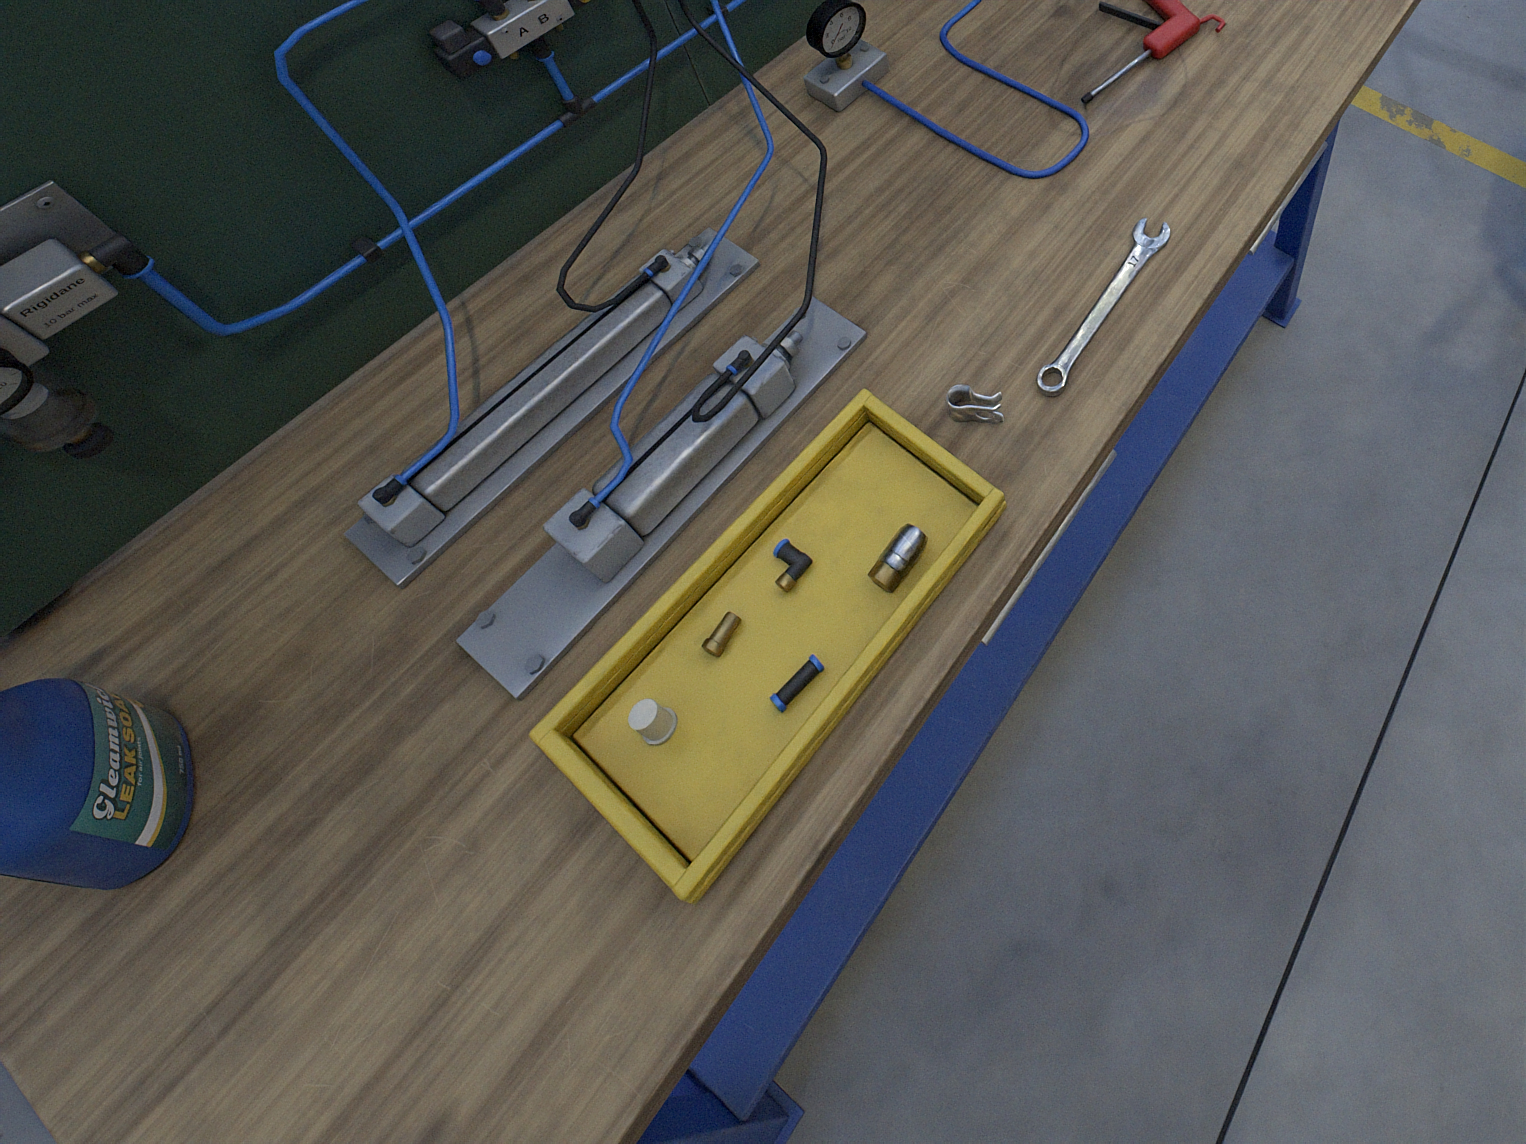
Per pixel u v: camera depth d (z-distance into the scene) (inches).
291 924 25.29
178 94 26.51
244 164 28.56
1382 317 77.89
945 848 53.40
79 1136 22.62
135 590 29.94
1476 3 104.58
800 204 41.29
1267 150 45.45
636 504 30.70
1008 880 52.72
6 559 27.50
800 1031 42.29
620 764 27.65
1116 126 45.64
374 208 32.37
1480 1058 49.63
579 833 26.99
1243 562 64.62
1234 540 65.50
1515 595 64.68
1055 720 57.80
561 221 39.78
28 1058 23.36
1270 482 68.31
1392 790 56.90
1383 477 69.23
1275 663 60.79
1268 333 76.08
